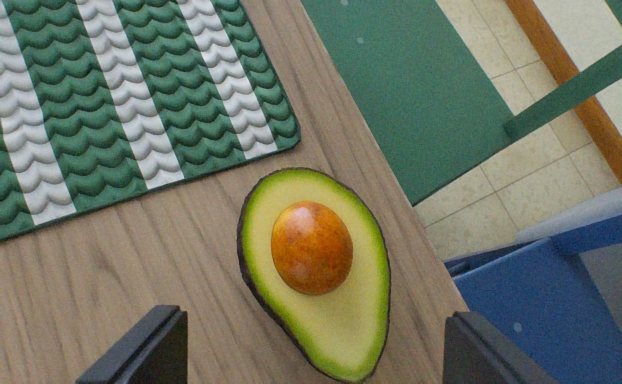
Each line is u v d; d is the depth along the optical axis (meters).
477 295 0.579
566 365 0.581
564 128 1.325
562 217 1.025
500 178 1.209
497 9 1.405
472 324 0.096
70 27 0.234
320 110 0.260
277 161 0.243
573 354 0.589
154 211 0.219
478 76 0.693
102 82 0.229
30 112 0.216
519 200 1.203
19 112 0.214
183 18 0.253
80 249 0.205
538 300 0.600
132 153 0.222
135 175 0.220
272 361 0.212
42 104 0.218
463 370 0.094
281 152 0.244
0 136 0.209
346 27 0.656
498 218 1.169
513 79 1.331
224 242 0.223
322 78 0.267
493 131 0.667
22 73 0.220
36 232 0.202
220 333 0.210
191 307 0.210
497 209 1.177
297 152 0.248
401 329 0.233
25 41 0.225
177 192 0.224
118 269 0.207
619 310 0.924
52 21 0.232
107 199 0.214
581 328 0.604
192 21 0.254
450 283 0.248
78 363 0.191
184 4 0.256
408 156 0.616
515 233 1.168
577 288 0.622
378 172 0.258
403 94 0.646
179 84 0.240
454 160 0.634
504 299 0.587
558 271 0.622
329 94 0.265
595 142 1.337
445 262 0.951
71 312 0.196
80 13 0.238
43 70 0.223
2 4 0.228
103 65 0.232
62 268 0.201
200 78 0.244
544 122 0.617
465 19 1.355
